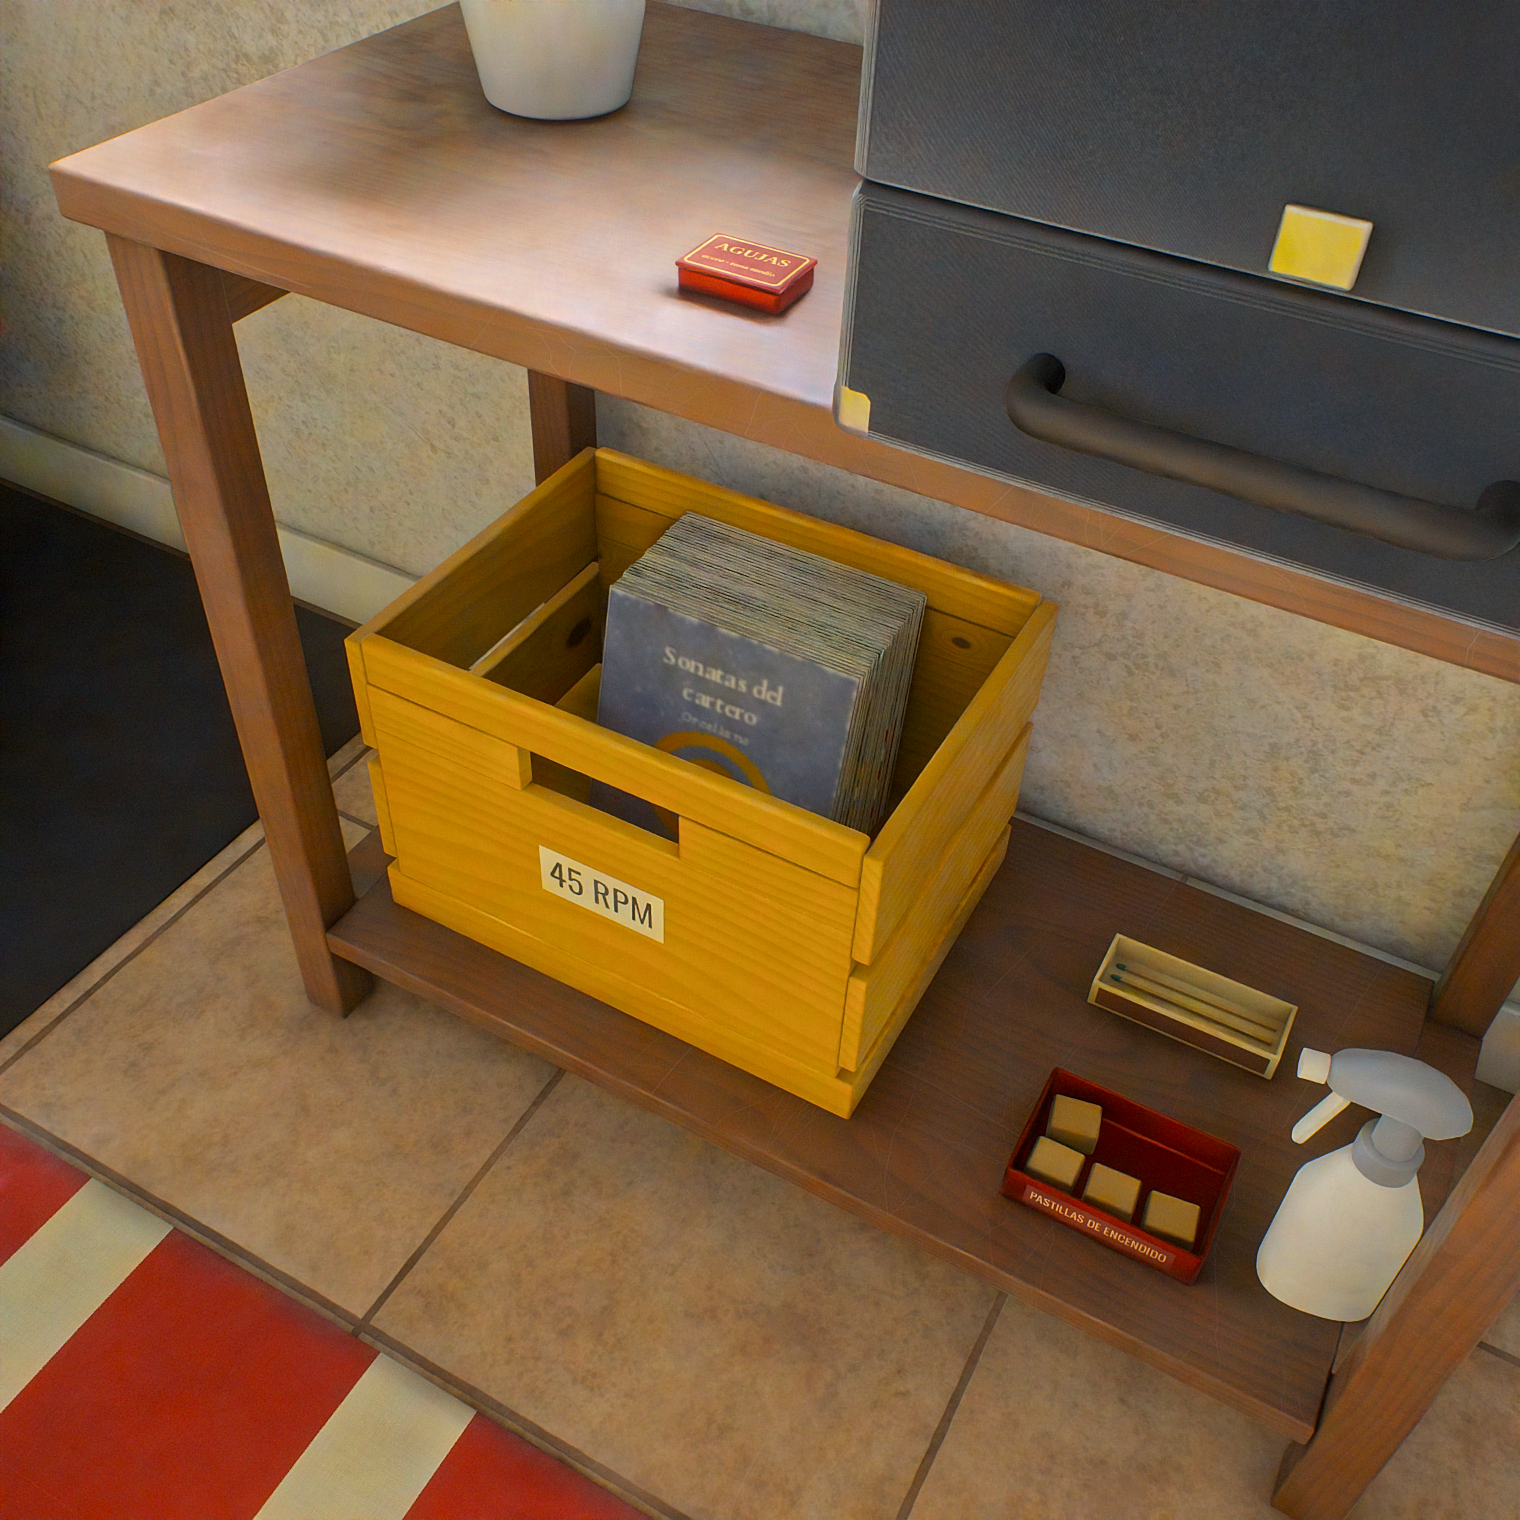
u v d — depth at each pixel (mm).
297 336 1265
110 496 1525
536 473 1127
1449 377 417
